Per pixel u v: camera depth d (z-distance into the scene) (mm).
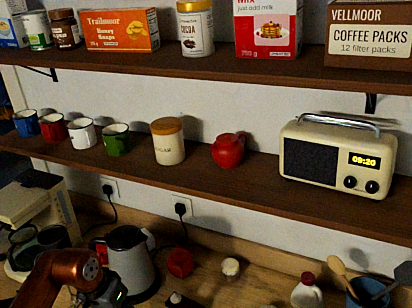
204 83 1141
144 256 1242
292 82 744
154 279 1302
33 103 1587
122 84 1300
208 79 832
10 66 1529
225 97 1128
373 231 810
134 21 988
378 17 685
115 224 1642
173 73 869
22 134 1405
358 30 711
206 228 1426
